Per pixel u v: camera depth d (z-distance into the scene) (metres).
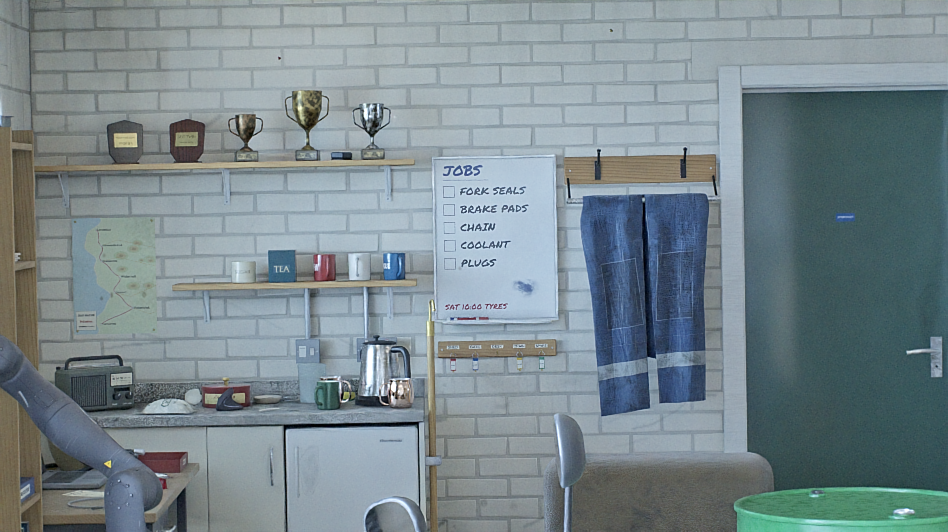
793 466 8.719
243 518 7.983
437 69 8.483
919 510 5.482
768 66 8.481
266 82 8.473
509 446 8.526
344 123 8.483
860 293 8.703
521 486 8.531
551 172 8.483
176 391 8.473
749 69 8.480
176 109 8.472
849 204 8.692
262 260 8.493
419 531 3.446
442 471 8.527
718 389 8.532
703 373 8.367
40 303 8.488
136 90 8.470
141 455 7.914
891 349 8.711
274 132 8.480
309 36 8.471
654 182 8.484
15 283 6.647
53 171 8.349
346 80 8.478
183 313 8.495
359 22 8.473
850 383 8.712
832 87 8.616
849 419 8.717
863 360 8.710
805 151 8.683
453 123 8.487
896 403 8.717
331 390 8.056
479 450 8.525
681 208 8.355
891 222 8.696
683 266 8.355
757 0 8.489
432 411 8.042
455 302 8.493
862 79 8.487
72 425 4.779
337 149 8.487
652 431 8.535
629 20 8.487
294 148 8.481
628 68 8.491
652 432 8.535
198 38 8.465
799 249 8.694
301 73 8.475
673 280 8.372
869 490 5.835
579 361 8.521
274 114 8.477
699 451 8.537
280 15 8.469
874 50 8.500
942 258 8.703
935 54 8.503
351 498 7.986
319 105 8.336
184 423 7.956
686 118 8.501
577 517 6.306
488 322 8.433
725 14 8.488
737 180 8.492
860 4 8.495
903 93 8.682
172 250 8.488
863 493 5.801
